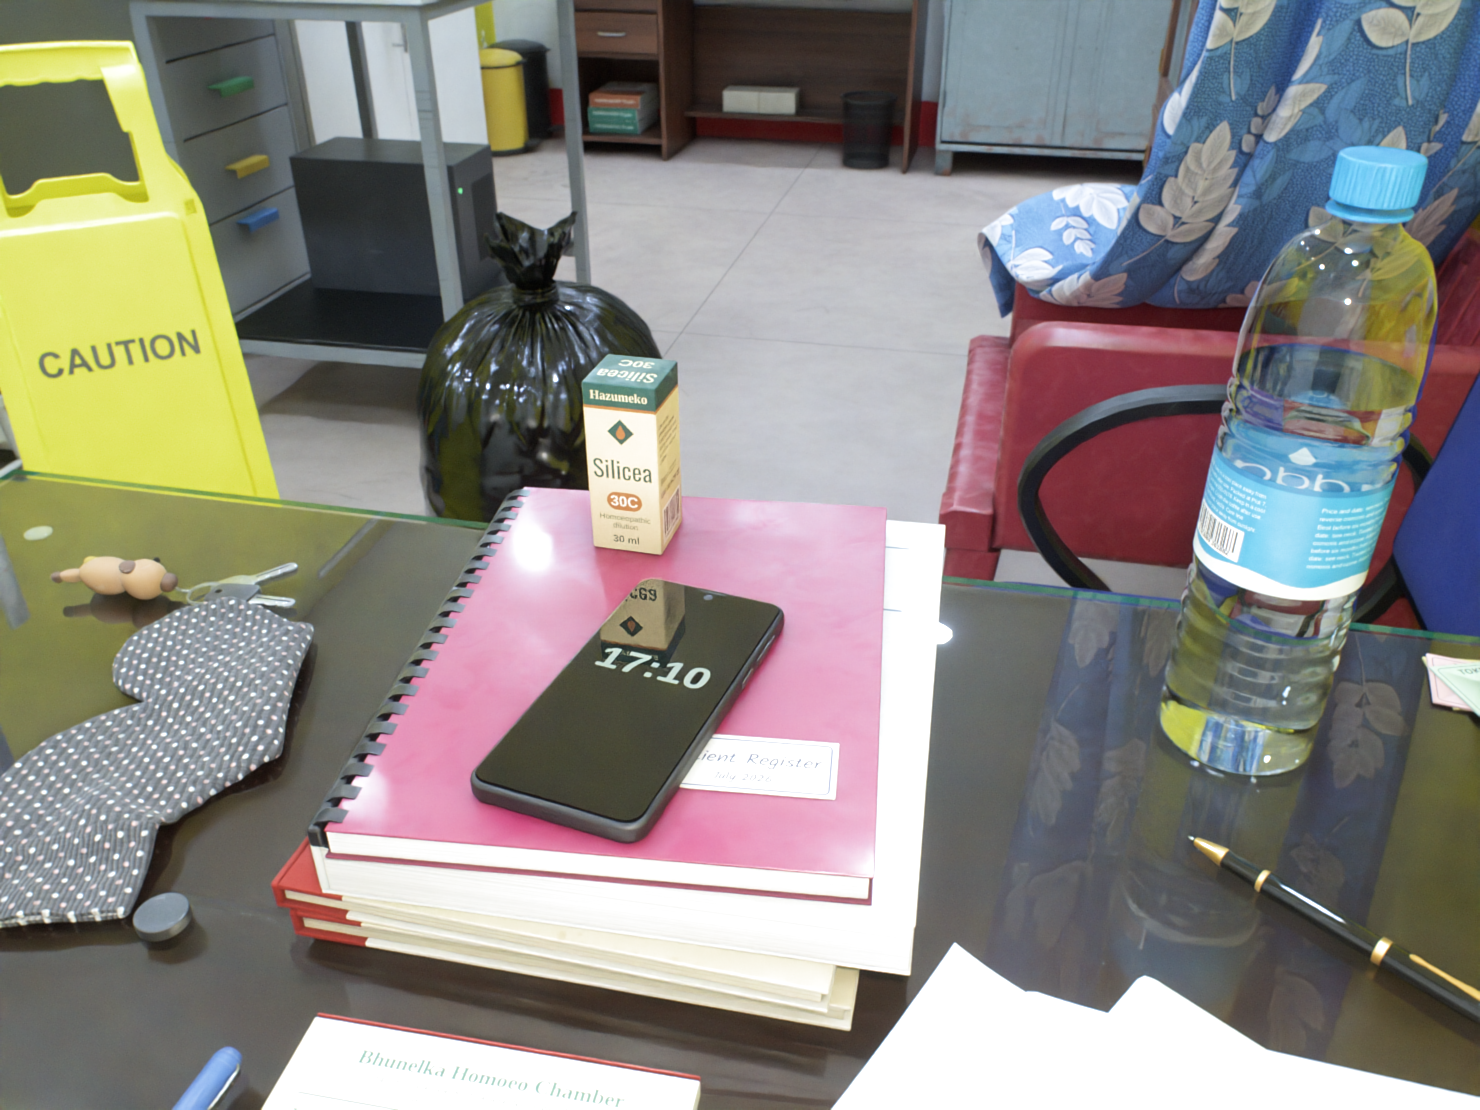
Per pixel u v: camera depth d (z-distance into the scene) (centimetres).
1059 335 139.9
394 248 276.8
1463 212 146.7
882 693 56.0
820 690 53.7
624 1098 42.9
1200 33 133.0
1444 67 131.4
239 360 144.9
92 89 259.9
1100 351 139.1
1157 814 57.7
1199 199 146.4
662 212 425.5
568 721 50.3
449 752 50.1
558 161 490.4
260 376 298.5
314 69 320.6
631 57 474.5
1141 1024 46.5
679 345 316.3
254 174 295.3
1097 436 144.2
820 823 46.5
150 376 140.3
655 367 61.1
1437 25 128.1
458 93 402.7
